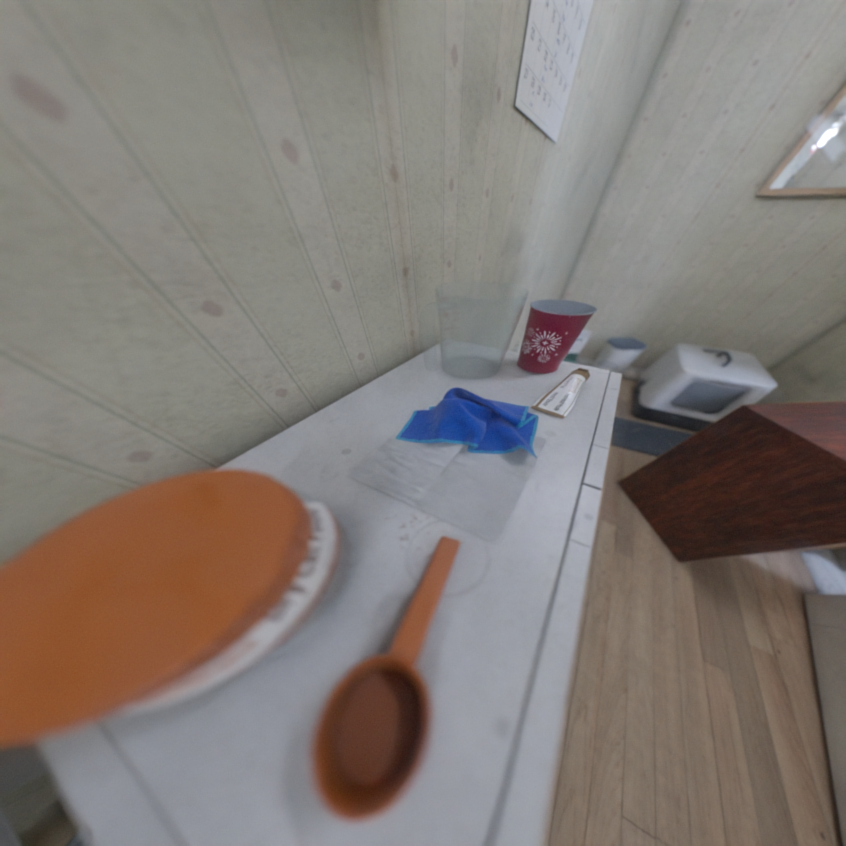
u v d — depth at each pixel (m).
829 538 0.498
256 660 0.106
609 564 0.808
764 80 0.815
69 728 0.065
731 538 0.664
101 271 0.143
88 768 0.109
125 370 0.169
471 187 0.375
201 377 0.207
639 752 0.521
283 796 0.104
